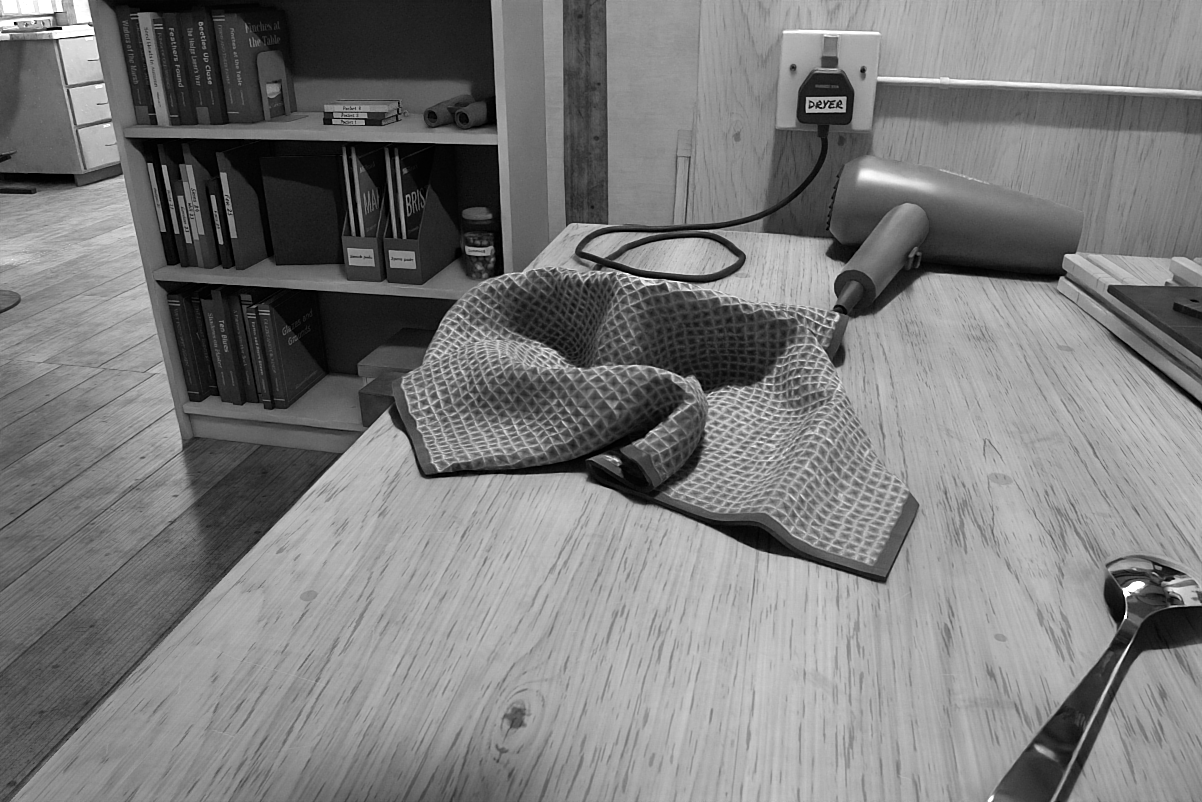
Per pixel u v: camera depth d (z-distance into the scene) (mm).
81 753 271
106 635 1587
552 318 559
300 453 2217
